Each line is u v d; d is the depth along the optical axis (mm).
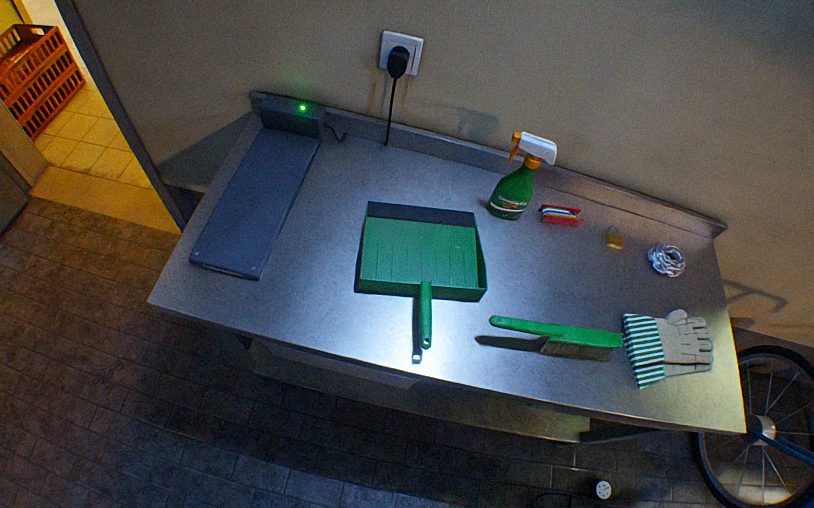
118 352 1383
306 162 853
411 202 868
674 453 1523
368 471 1343
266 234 752
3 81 1469
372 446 1387
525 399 709
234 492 1233
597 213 945
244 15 722
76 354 1343
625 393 726
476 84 780
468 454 1422
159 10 726
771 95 621
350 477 1323
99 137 1861
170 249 1628
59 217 1604
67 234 1573
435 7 654
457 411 1284
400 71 744
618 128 792
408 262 789
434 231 834
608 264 873
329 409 1427
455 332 737
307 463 1323
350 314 722
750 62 584
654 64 649
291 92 884
